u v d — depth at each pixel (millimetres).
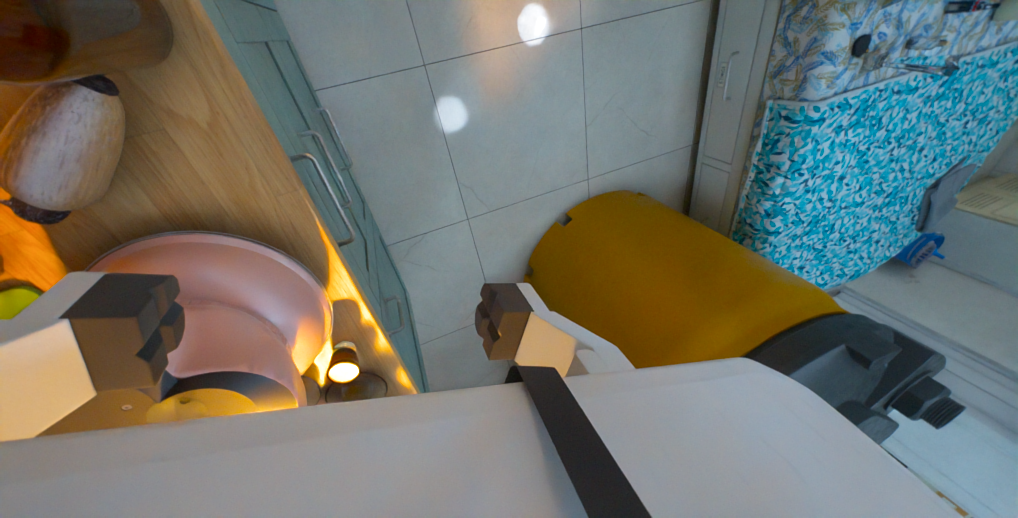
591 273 1408
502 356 102
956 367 2405
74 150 333
